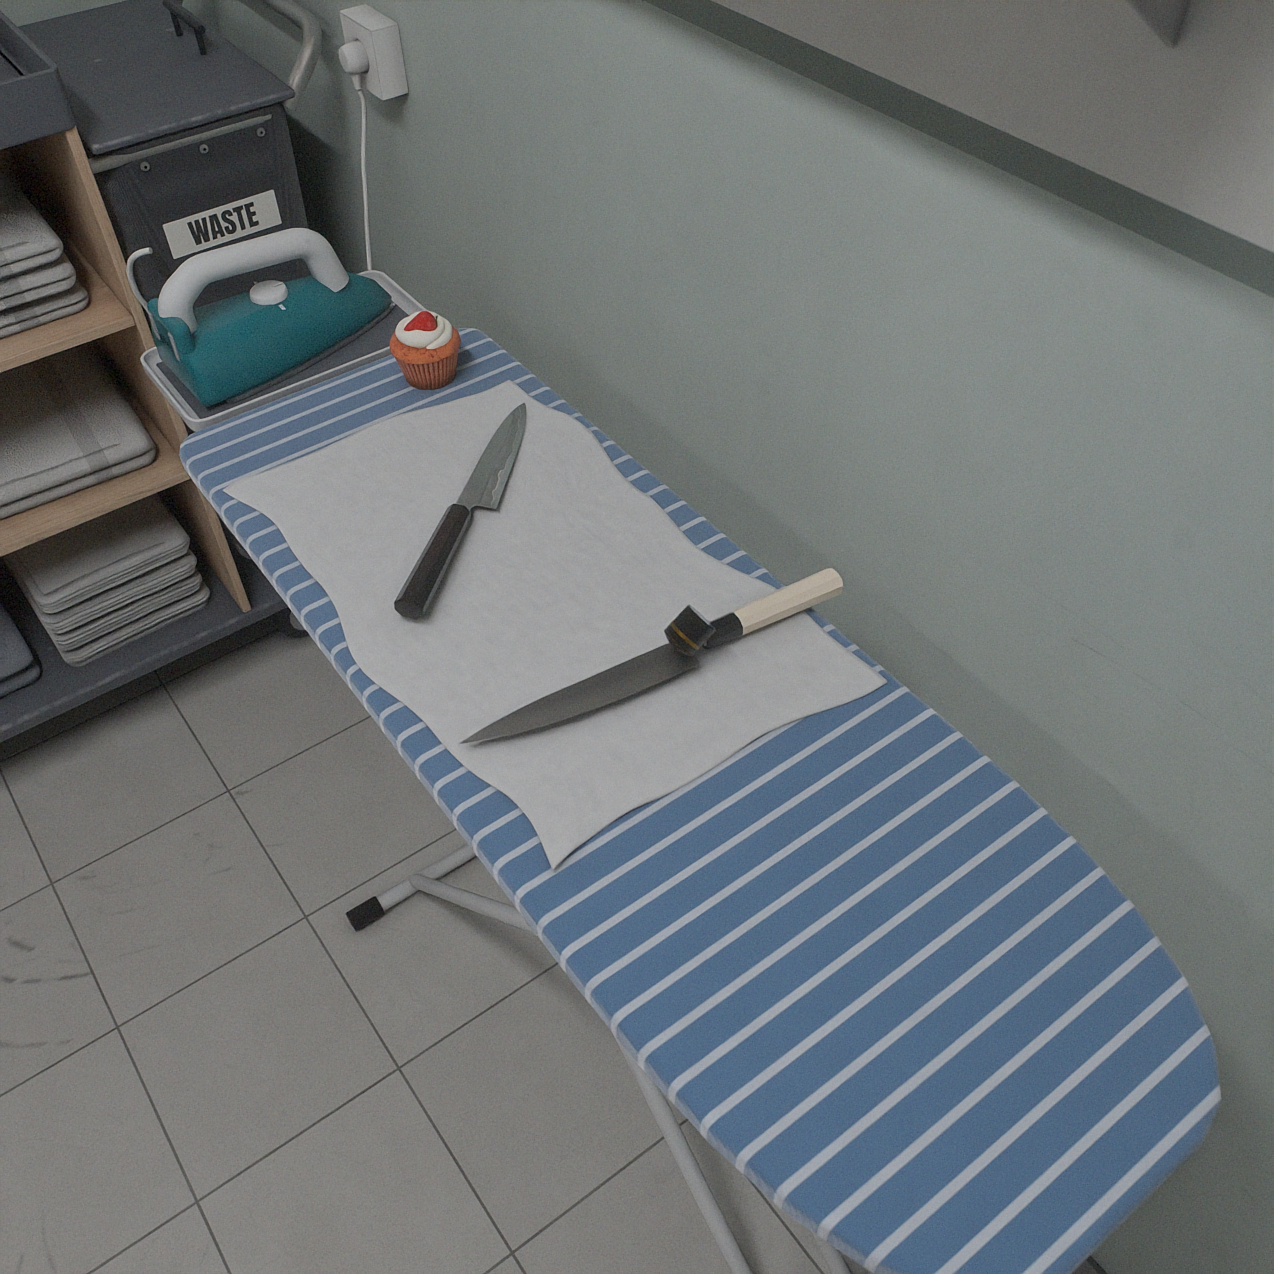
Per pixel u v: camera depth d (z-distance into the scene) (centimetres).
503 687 99.7
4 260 154.0
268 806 199.1
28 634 203.1
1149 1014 79.0
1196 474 80.4
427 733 96.6
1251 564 80.1
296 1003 174.9
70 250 175.5
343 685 217.1
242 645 224.5
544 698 96.9
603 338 138.9
